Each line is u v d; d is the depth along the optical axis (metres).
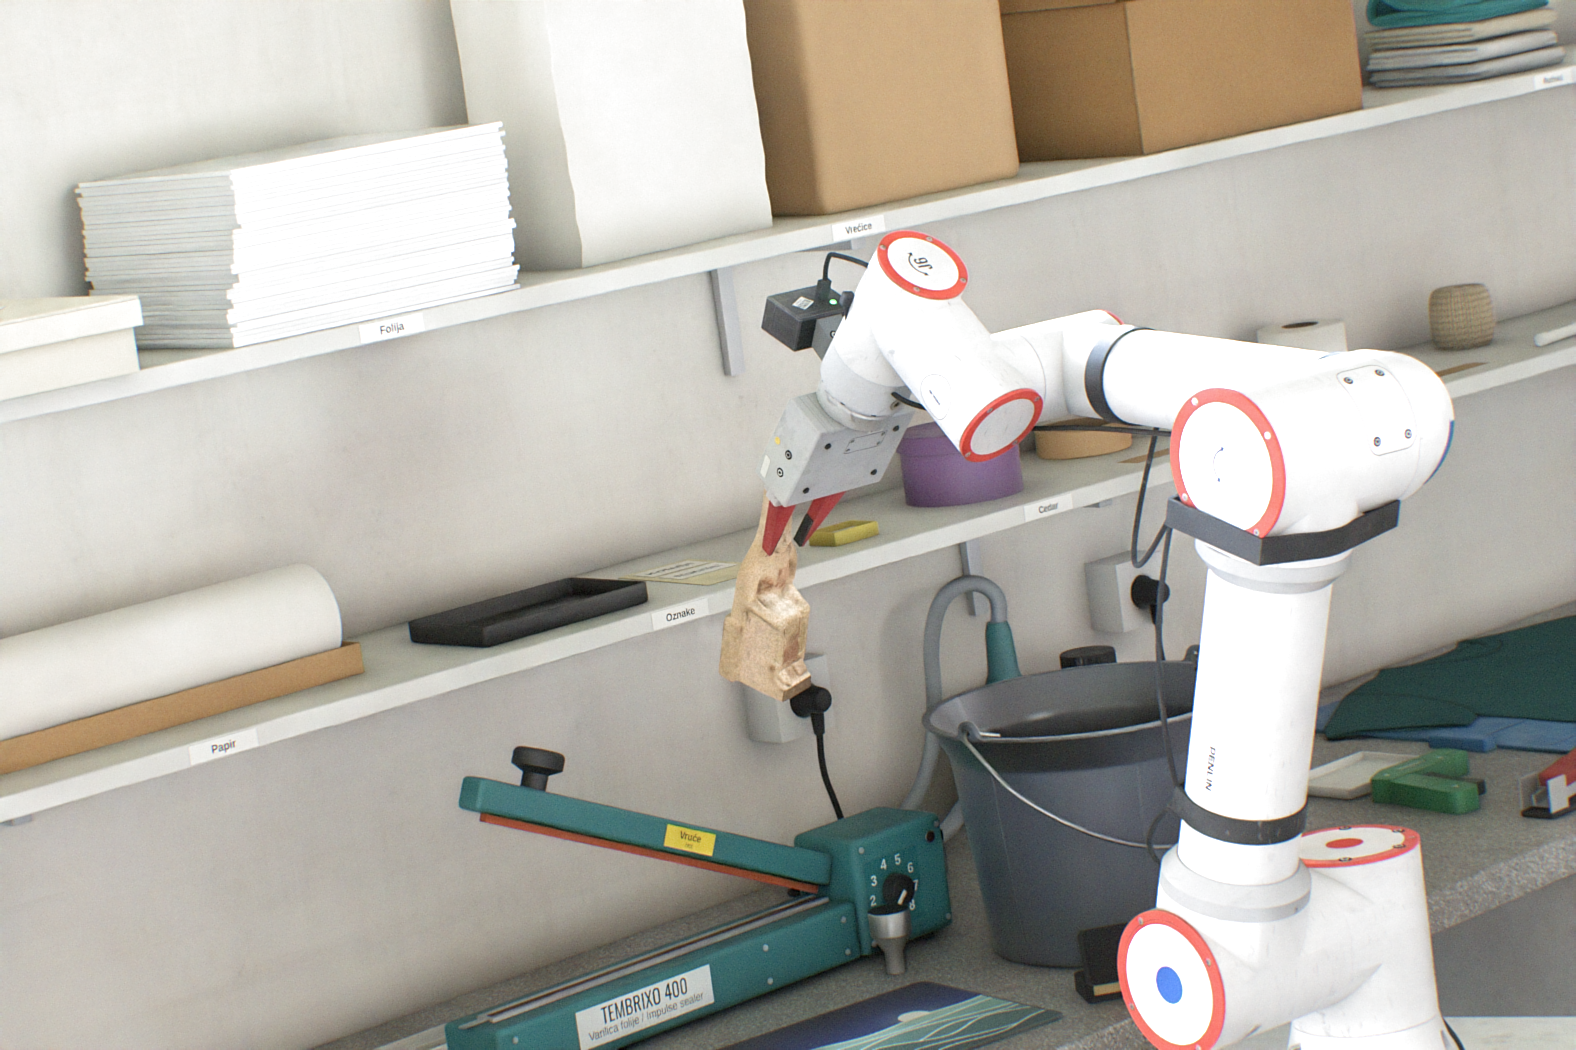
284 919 3.749
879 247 3.235
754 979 3.689
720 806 4.106
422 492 3.845
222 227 3.408
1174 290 4.543
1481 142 4.904
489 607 3.773
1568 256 5.023
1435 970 4.450
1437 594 4.867
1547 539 5.008
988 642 4.248
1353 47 4.366
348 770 3.794
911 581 4.279
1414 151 4.819
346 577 3.788
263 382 3.720
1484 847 3.892
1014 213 4.370
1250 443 2.827
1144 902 3.641
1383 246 4.785
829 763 4.206
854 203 3.965
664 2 3.799
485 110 3.772
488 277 3.583
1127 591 4.430
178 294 3.456
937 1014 3.569
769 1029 3.606
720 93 3.851
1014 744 3.611
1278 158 4.656
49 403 3.270
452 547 3.870
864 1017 3.592
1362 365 2.896
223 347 3.418
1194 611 4.577
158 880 3.656
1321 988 3.042
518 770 3.930
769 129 3.989
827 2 3.935
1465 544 4.900
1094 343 3.207
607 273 3.657
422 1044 3.705
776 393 4.145
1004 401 3.169
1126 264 4.489
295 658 3.544
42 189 3.559
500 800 3.518
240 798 3.714
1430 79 4.617
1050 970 3.671
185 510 3.666
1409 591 4.831
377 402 3.807
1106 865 3.630
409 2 3.822
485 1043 3.504
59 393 3.276
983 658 4.353
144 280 3.499
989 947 3.779
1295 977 3.017
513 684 3.924
